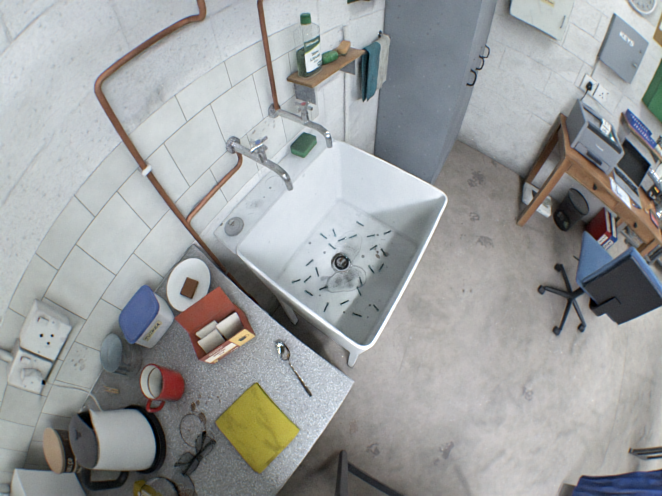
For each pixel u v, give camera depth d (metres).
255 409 0.492
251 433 0.466
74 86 0.247
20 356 0.217
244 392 0.514
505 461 0.989
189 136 0.544
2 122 0.129
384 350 1.391
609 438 0.833
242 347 0.568
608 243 1.390
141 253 0.551
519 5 0.989
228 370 0.540
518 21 1.145
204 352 0.533
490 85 1.658
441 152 1.425
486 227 1.763
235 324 0.563
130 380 0.505
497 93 1.665
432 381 1.287
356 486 1.021
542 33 1.084
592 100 1.109
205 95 0.524
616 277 0.767
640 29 0.461
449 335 1.409
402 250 1.077
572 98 1.231
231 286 0.645
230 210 0.820
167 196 0.537
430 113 1.260
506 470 0.958
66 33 0.176
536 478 0.878
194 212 0.639
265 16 0.540
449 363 1.328
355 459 1.100
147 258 0.575
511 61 1.401
